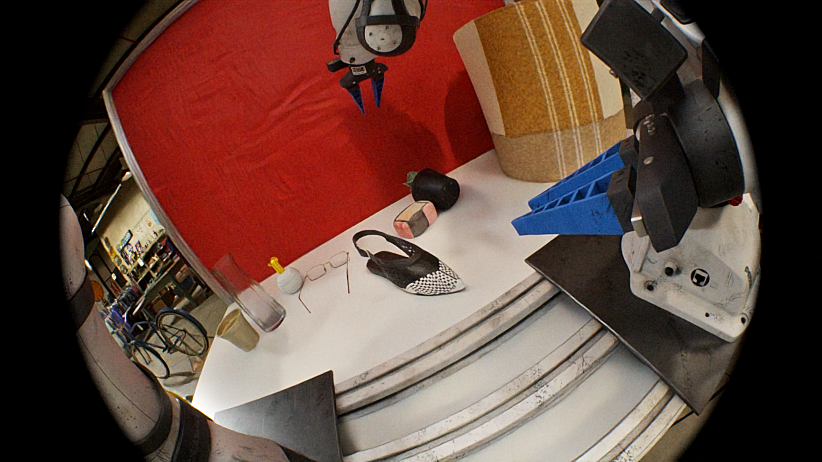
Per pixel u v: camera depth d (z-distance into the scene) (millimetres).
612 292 211
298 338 457
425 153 804
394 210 776
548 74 373
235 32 469
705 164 52
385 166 783
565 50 329
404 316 396
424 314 382
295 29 530
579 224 122
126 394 75
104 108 1682
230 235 710
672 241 62
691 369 97
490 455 175
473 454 183
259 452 168
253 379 396
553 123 430
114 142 2973
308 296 578
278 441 218
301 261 779
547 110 420
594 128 400
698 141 52
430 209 591
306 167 707
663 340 138
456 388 258
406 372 263
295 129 656
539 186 528
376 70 508
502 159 615
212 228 680
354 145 726
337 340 410
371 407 263
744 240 75
